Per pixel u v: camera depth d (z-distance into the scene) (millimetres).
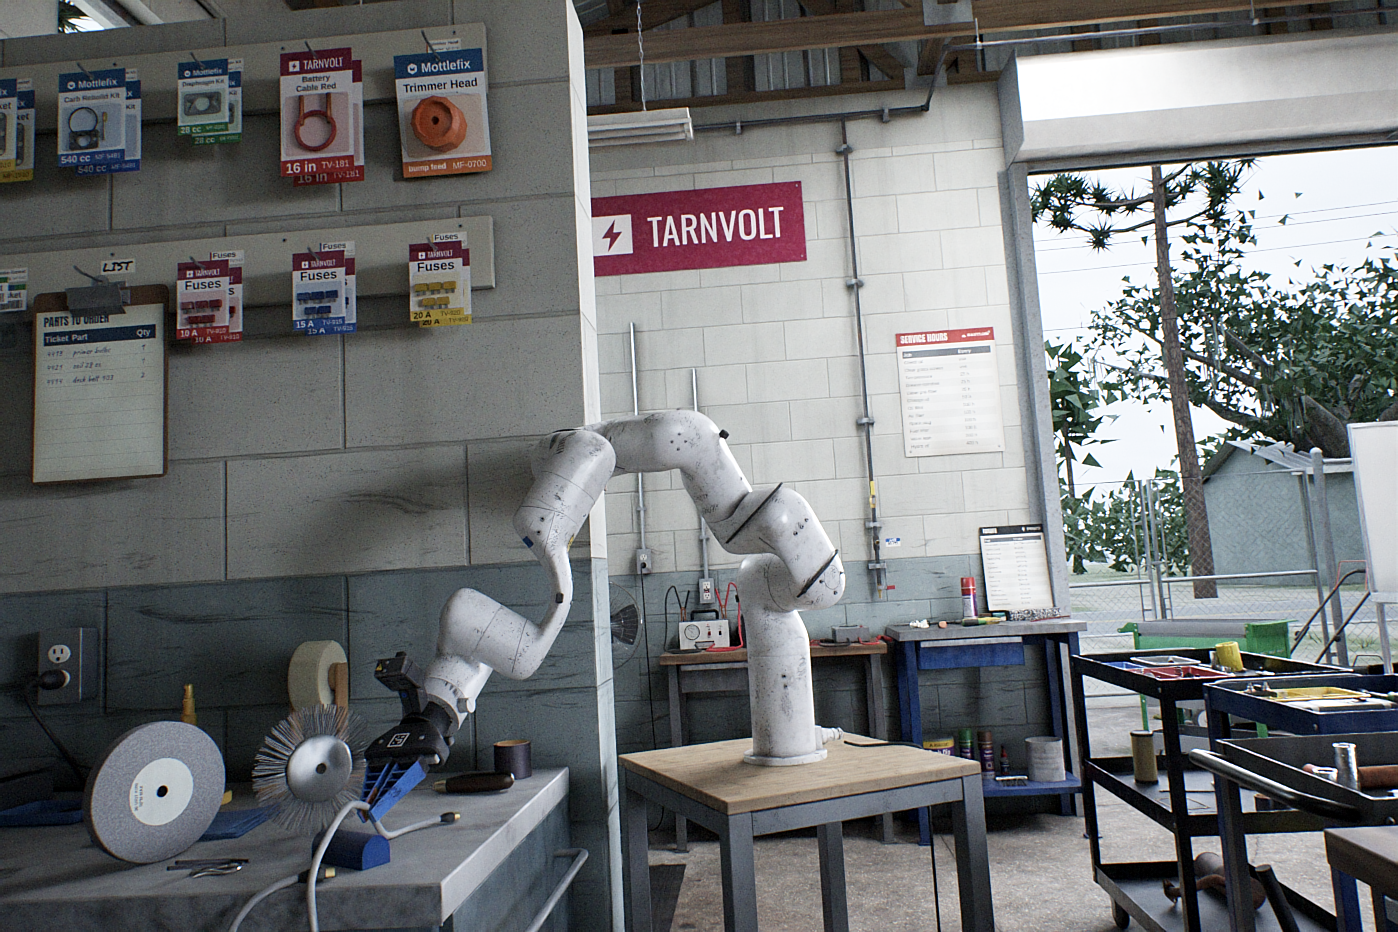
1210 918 2887
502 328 1658
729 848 1237
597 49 4725
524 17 1719
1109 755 5947
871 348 4998
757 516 1422
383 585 1622
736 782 1358
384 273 1663
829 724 4803
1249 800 2855
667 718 4858
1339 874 1873
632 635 4585
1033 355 4839
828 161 5124
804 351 5019
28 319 1696
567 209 1674
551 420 1635
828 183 5110
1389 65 4627
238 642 1627
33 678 1644
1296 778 1425
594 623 1593
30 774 1466
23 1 2599
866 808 1320
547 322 1654
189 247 1692
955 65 5347
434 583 1617
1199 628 5486
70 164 1646
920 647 4363
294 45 1721
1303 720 1970
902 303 5013
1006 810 4703
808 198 5108
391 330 1671
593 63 4718
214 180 1723
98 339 1636
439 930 999
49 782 1490
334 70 1634
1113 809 4681
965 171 5069
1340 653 7714
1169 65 4697
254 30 1750
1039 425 4799
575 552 1607
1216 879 2968
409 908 972
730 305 5072
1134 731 3205
